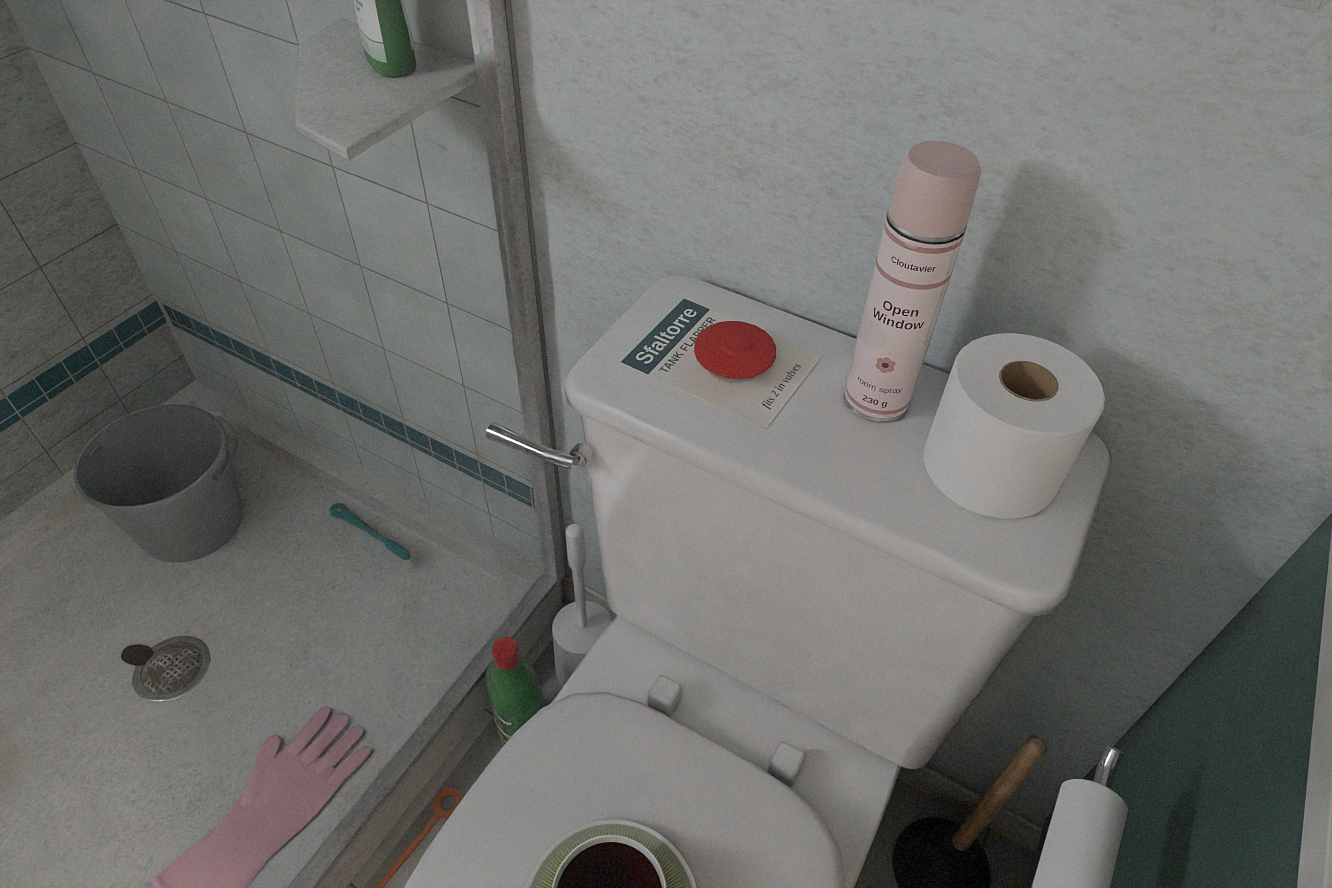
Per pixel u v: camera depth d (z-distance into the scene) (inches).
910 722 35.02
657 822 34.55
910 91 26.97
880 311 27.37
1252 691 28.51
